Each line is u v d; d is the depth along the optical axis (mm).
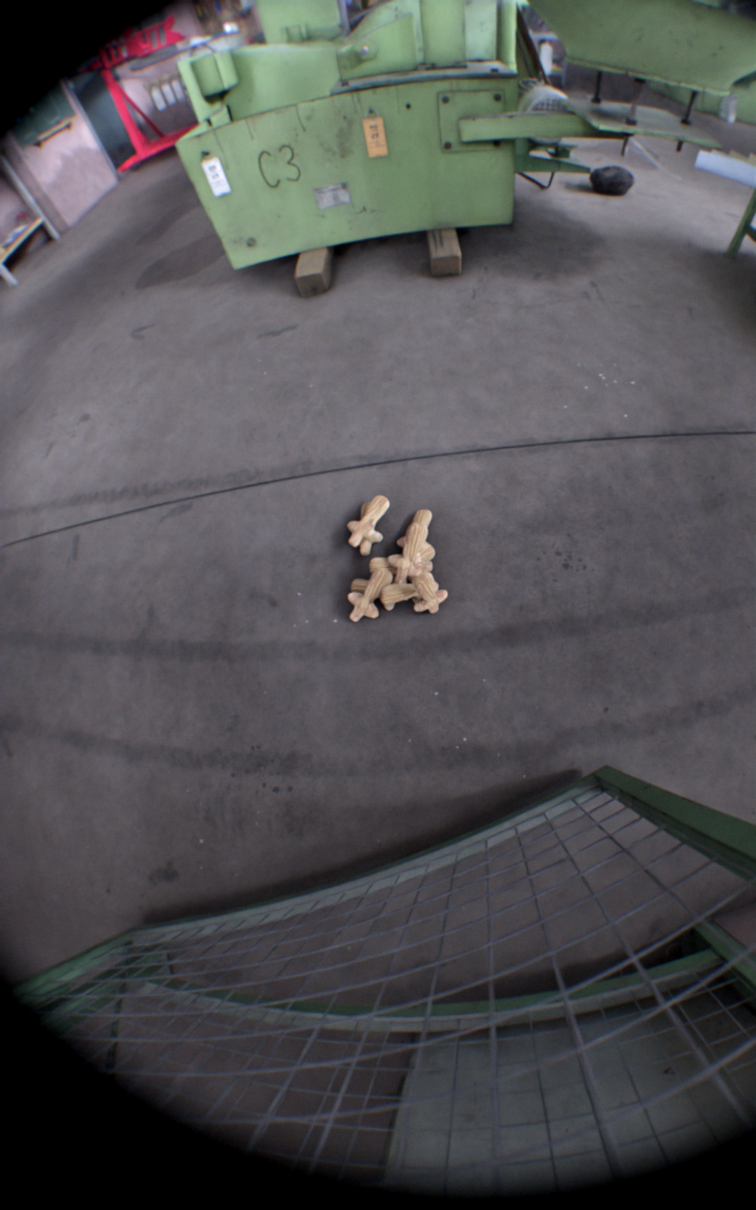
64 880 509
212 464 855
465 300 1036
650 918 520
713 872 540
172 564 766
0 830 527
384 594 658
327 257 1080
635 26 351
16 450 940
